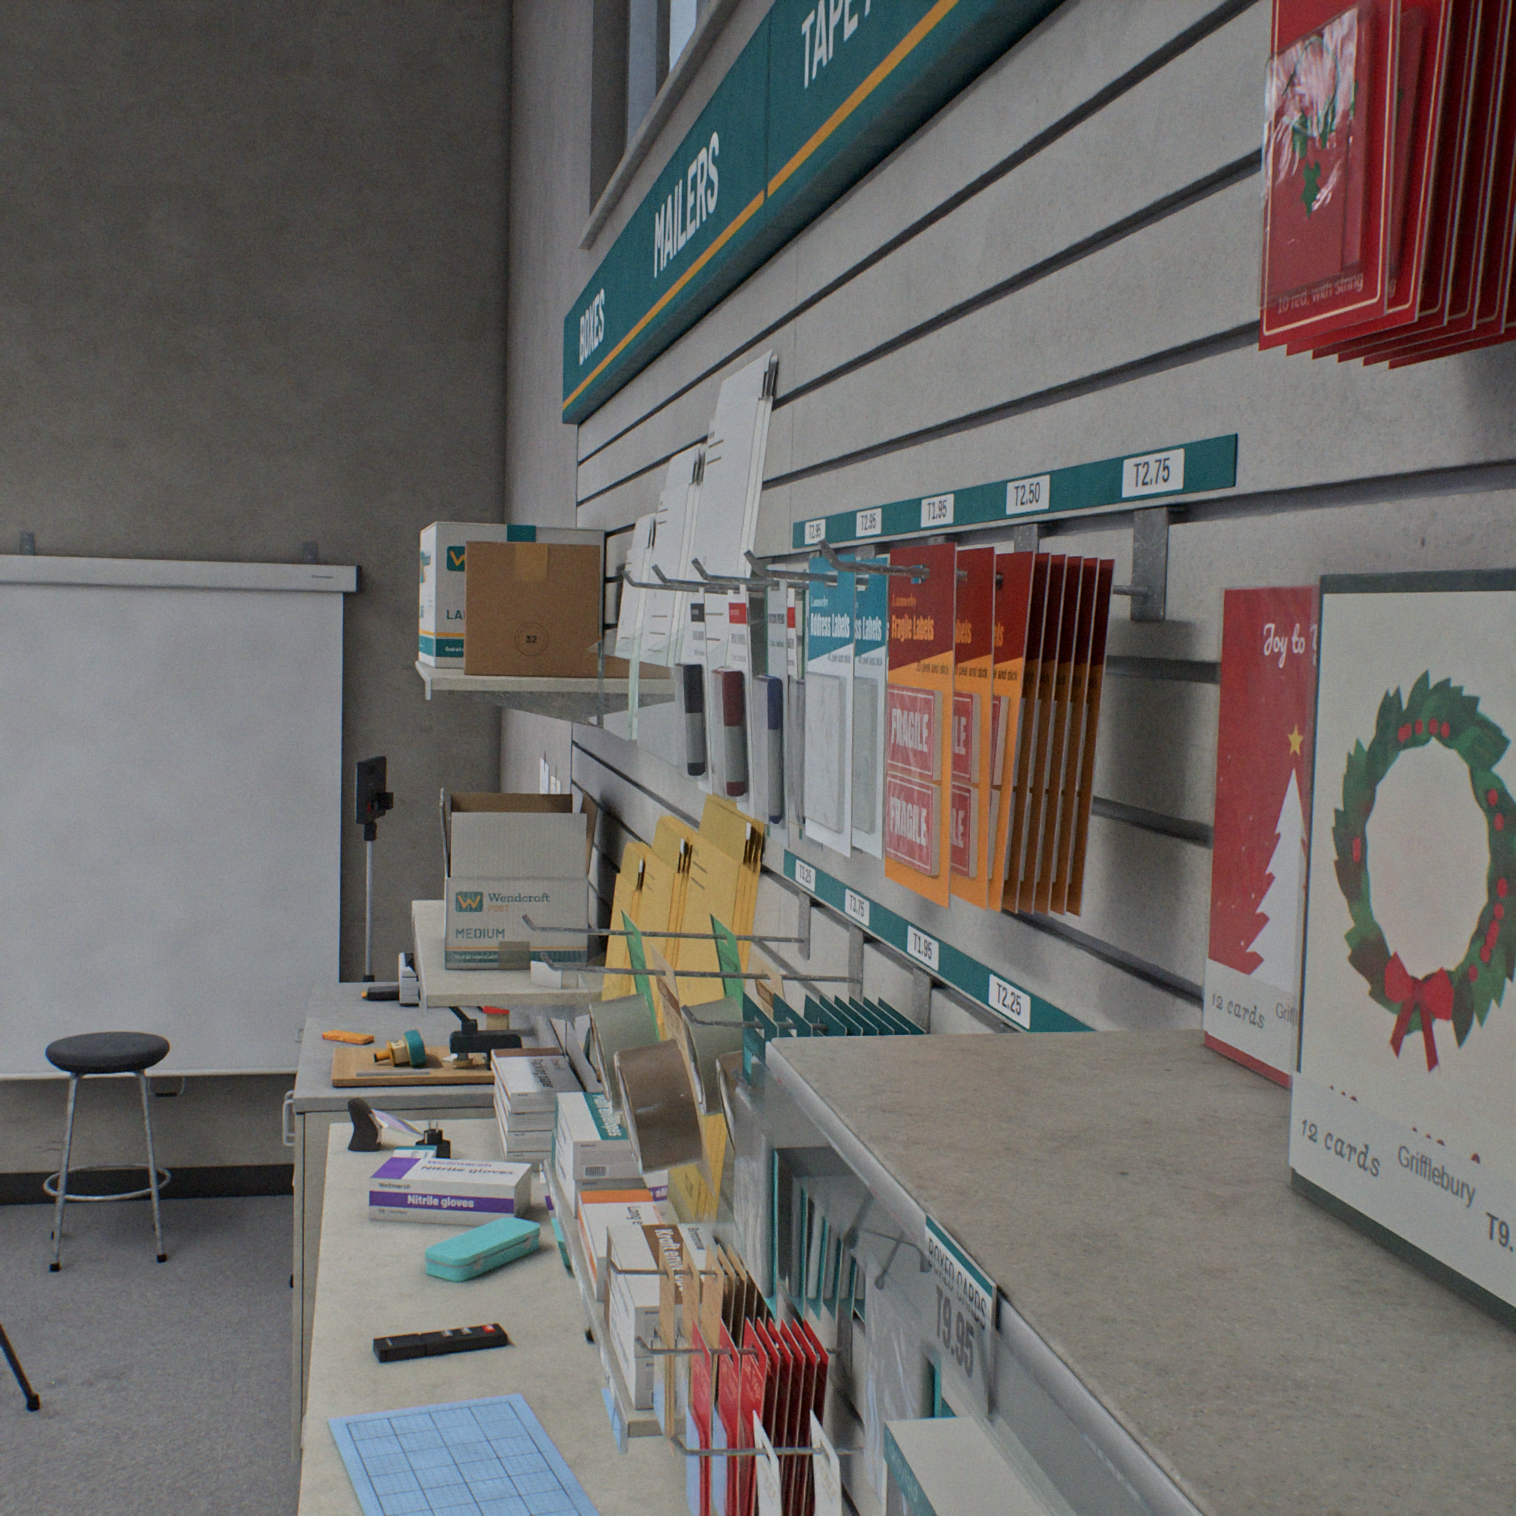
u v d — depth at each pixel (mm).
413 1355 2504
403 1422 2300
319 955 5847
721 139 1977
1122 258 993
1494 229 601
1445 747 506
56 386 5638
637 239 2605
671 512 2289
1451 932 502
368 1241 2964
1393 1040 530
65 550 5678
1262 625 739
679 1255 2015
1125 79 1003
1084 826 901
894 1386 948
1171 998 922
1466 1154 494
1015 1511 698
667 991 1484
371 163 5773
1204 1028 786
